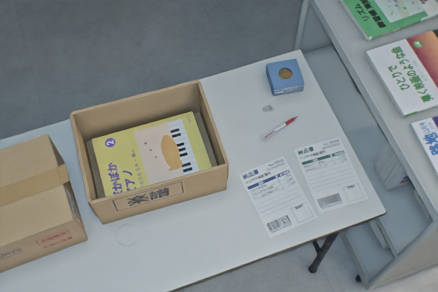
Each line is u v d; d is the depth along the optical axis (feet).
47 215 4.396
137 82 8.387
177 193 4.772
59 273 4.737
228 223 4.938
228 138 5.334
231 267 4.757
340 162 5.209
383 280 6.457
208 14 8.991
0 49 8.682
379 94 4.946
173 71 8.477
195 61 8.562
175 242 4.860
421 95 4.878
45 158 4.628
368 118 6.117
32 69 8.504
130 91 8.313
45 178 4.540
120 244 4.853
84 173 4.558
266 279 7.004
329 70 6.415
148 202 4.755
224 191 5.080
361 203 5.021
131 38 8.772
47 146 4.680
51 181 4.528
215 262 4.776
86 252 4.821
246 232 4.899
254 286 6.964
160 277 4.718
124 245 4.849
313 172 5.162
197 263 4.773
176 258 4.794
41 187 4.503
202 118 5.373
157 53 8.635
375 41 5.218
